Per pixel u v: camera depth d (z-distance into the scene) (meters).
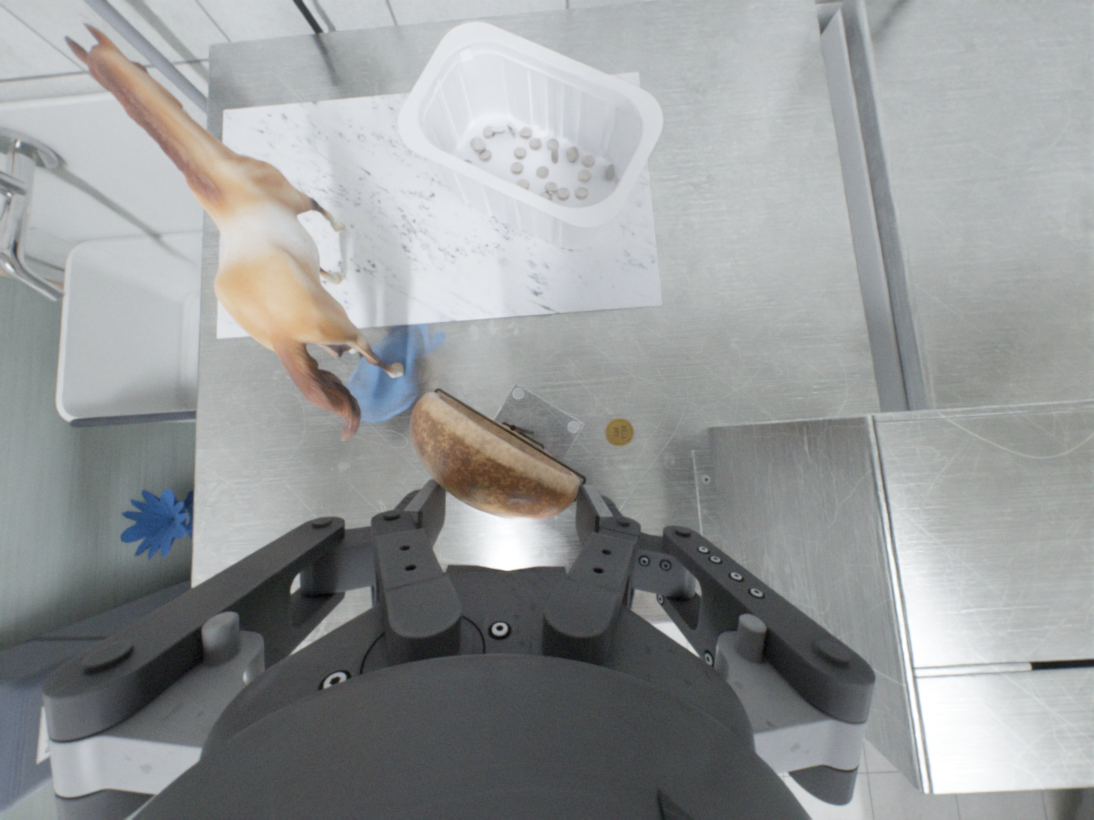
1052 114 0.310
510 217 0.300
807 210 0.309
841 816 1.197
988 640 0.134
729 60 0.325
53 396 0.870
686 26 0.330
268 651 0.077
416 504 0.121
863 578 0.150
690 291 0.305
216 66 0.342
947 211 0.305
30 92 0.433
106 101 0.439
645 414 0.296
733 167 0.315
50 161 0.505
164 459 1.108
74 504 0.895
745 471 0.238
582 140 0.311
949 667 0.134
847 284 0.301
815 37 0.324
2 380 0.790
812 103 0.318
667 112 0.322
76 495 0.900
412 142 0.258
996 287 0.297
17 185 0.472
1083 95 0.311
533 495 0.121
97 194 0.587
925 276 0.300
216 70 0.341
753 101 0.320
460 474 0.118
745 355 0.298
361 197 0.322
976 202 0.304
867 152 0.330
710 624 0.086
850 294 0.300
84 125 0.467
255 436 0.305
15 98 0.438
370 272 0.315
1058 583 0.135
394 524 0.103
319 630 0.288
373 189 0.322
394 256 0.315
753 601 0.077
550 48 0.332
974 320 0.295
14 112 0.444
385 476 0.298
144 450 1.056
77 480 0.904
